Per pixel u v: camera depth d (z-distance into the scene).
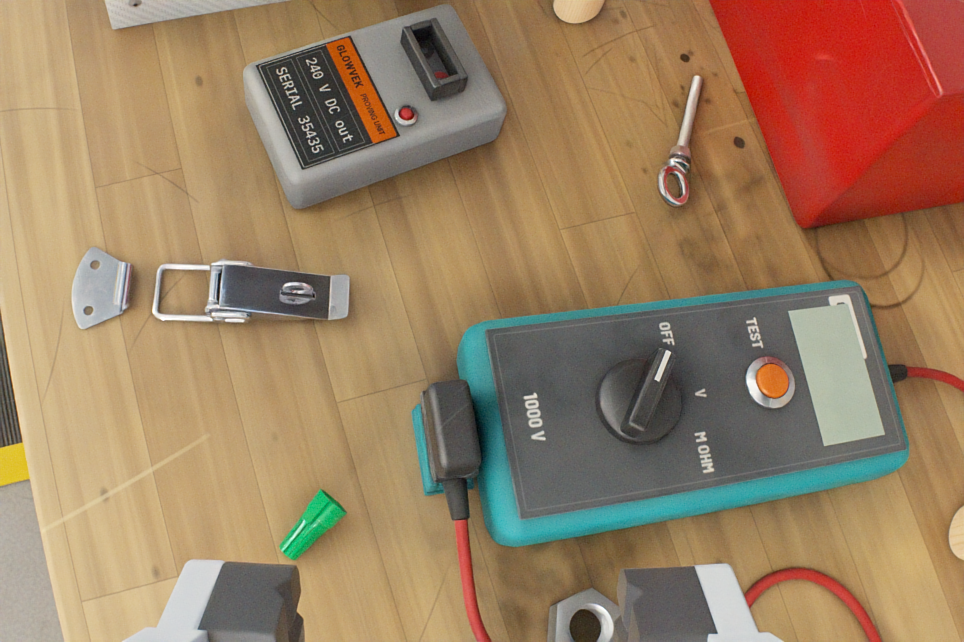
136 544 0.415
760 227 0.527
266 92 0.465
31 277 0.447
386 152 0.468
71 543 0.409
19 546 1.186
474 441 0.403
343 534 0.433
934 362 0.517
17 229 0.454
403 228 0.490
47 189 0.464
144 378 0.441
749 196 0.533
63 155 0.472
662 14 0.567
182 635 0.110
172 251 0.465
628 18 0.562
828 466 0.442
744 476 0.430
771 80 0.526
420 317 0.475
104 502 0.418
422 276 0.483
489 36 0.540
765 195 0.535
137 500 0.421
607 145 0.528
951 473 0.496
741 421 0.439
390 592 0.427
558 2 0.540
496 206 0.503
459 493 0.415
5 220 0.455
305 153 0.457
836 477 0.445
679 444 0.430
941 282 0.537
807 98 0.496
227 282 0.450
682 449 0.429
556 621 0.419
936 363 0.517
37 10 0.498
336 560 0.428
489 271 0.490
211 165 0.484
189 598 0.117
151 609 0.406
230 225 0.474
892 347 0.516
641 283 0.502
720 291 0.509
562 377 0.431
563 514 0.414
